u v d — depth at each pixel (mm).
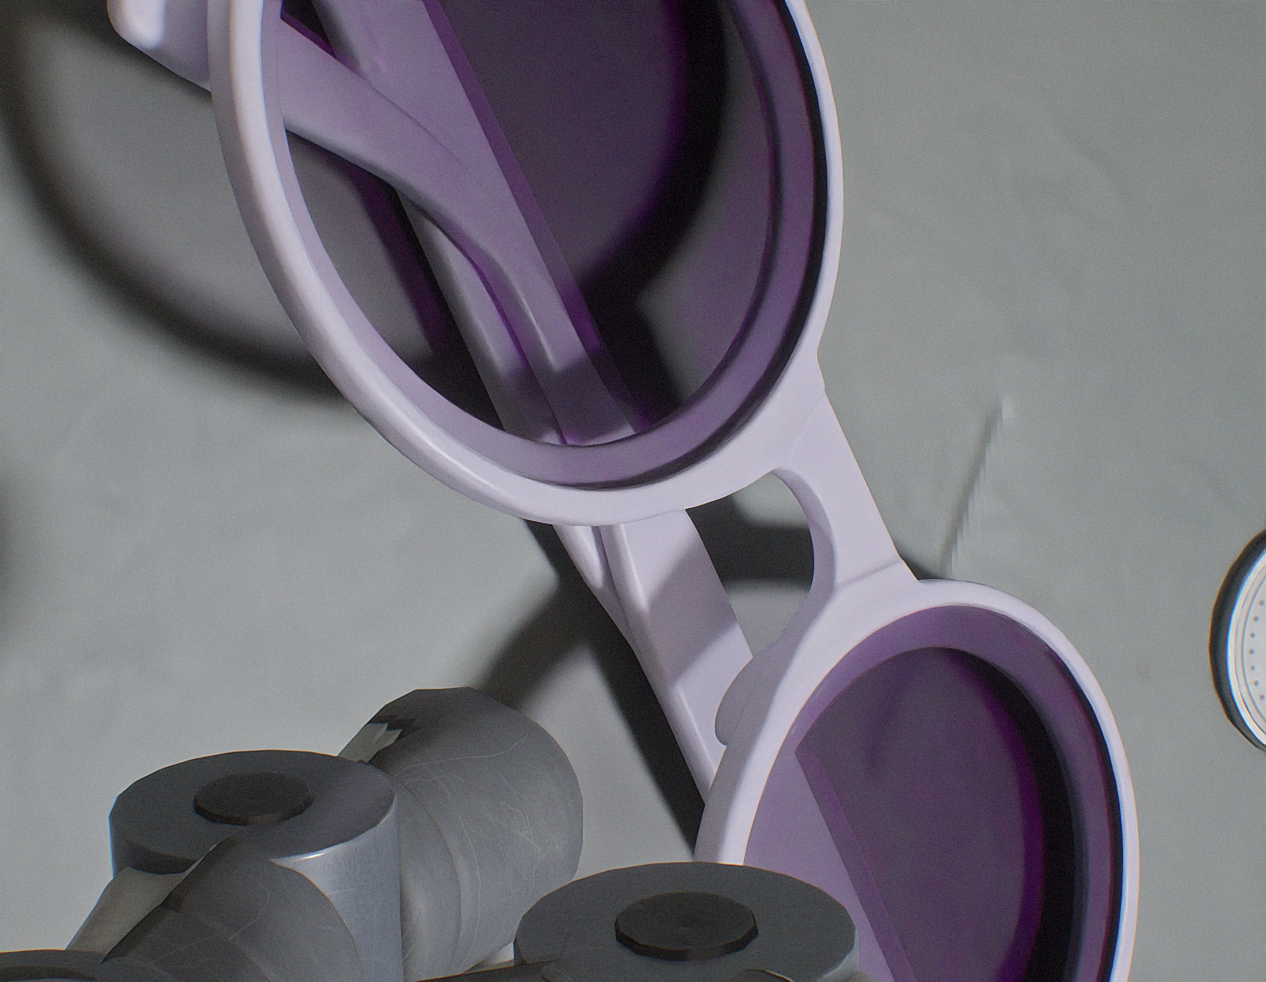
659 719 303
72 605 277
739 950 171
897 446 312
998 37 312
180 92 276
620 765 302
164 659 281
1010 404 317
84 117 273
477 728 232
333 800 219
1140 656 327
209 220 279
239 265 280
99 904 212
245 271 281
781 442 283
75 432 276
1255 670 331
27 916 278
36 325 273
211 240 279
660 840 305
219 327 280
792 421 284
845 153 306
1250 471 331
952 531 315
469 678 294
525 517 265
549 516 264
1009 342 316
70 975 191
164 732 282
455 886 223
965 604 300
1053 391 319
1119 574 325
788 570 308
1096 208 319
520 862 229
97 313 275
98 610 278
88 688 279
